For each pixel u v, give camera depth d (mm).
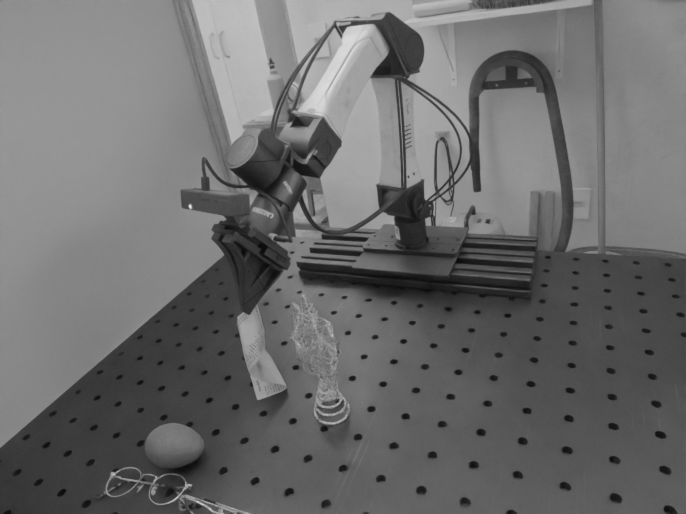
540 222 1893
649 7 1404
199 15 3202
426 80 1799
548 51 1578
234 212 570
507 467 572
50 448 723
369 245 1005
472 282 887
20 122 736
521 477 567
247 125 2419
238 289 670
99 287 888
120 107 900
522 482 552
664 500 505
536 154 1766
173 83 1015
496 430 621
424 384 713
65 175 811
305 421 689
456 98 1786
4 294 733
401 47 752
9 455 724
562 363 703
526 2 1296
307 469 618
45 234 787
